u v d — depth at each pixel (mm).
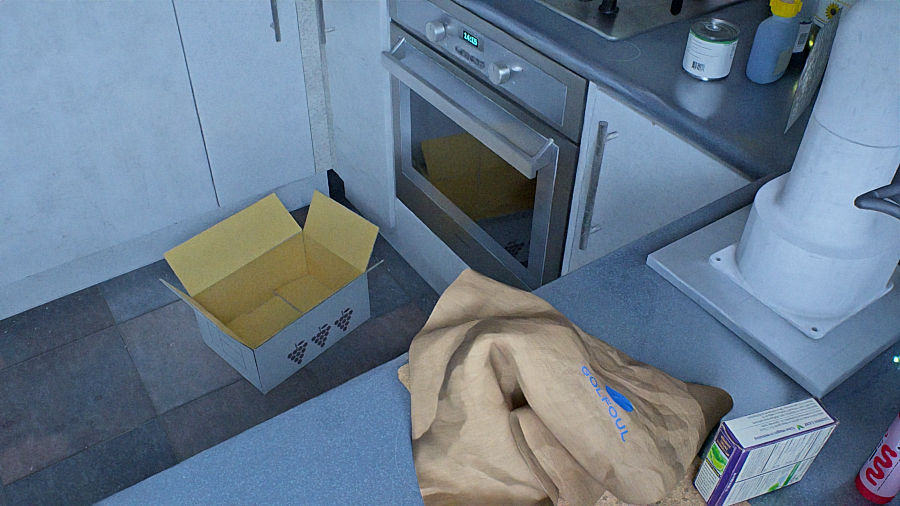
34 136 1658
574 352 534
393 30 1583
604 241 1248
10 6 1483
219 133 1930
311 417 603
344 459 573
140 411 1713
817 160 612
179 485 553
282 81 1952
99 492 1551
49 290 1961
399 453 578
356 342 1887
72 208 1808
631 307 703
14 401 1726
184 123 1857
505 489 548
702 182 1017
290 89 1979
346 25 1774
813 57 876
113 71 1682
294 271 2017
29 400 1729
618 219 1197
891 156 584
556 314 585
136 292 2012
